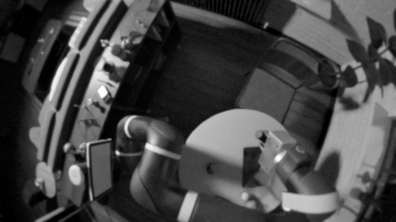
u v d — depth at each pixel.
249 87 1.089
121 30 1.009
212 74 1.617
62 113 0.923
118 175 1.519
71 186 0.914
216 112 1.557
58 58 1.776
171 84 1.656
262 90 1.072
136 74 1.239
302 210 0.217
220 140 0.808
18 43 2.032
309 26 1.151
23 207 1.794
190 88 1.624
